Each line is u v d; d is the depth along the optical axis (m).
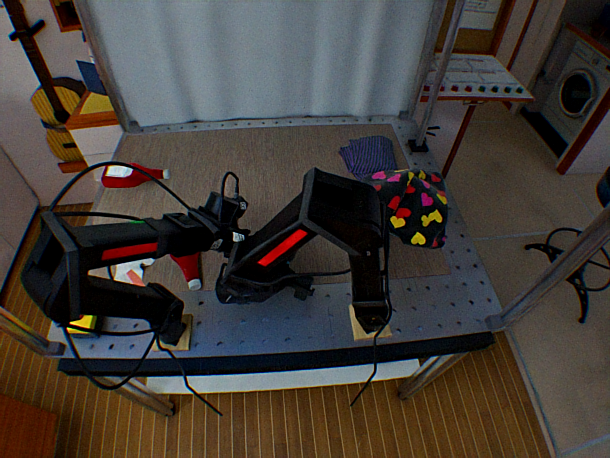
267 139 1.198
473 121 2.843
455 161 2.495
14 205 1.823
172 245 0.576
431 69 1.439
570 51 2.418
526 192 2.311
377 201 0.488
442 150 2.150
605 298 1.770
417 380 1.231
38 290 0.395
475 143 2.646
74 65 1.454
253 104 1.237
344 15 1.012
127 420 1.360
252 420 1.394
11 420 0.809
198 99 1.206
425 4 0.994
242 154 1.145
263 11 0.985
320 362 0.726
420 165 1.133
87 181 2.020
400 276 0.860
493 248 1.996
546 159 2.561
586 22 2.315
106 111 1.217
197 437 1.338
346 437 1.358
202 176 1.074
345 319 0.787
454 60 1.512
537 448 1.297
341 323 0.781
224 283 0.643
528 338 1.633
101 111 1.273
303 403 1.446
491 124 2.831
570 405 1.406
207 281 0.839
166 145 1.171
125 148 1.161
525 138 2.727
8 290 1.721
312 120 1.280
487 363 1.557
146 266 0.861
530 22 2.545
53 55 1.396
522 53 2.711
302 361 0.727
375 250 0.512
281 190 1.042
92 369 0.691
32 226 2.021
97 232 0.453
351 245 0.477
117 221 0.952
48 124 1.534
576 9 2.233
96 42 0.953
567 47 2.389
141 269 0.840
